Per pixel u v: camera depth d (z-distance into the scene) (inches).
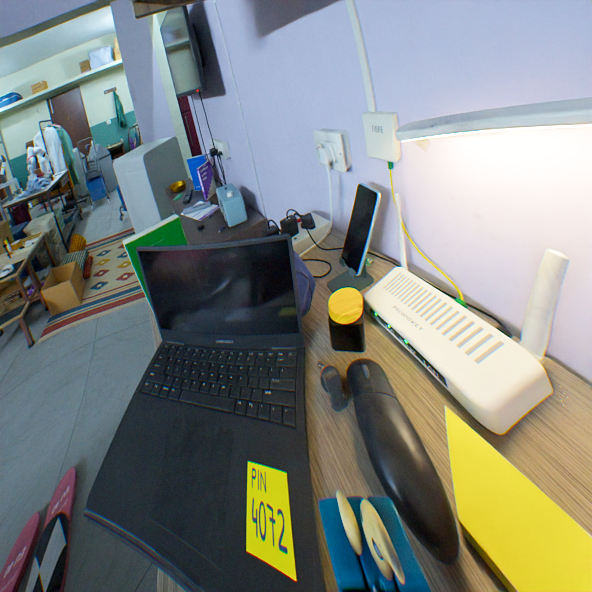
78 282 78.36
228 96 51.35
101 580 30.36
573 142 10.20
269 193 45.07
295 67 29.07
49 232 106.54
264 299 16.39
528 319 11.72
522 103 10.78
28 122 232.12
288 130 34.14
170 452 12.31
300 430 11.52
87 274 88.72
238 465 11.21
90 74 234.02
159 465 12.10
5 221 86.35
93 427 41.02
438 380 12.08
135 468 12.35
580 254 11.10
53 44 206.99
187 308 18.48
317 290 20.75
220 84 53.74
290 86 31.06
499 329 12.99
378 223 21.77
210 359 16.72
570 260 11.35
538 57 10.18
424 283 15.43
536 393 11.41
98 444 38.88
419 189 16.69
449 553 9.09
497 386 11.17
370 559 6.84
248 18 35.81
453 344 12.35
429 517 9.26
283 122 34.82
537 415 11.44
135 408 14.57
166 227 22.92
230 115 53.12
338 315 14.22
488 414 10.79
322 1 22.01
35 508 36.96
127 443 13.24
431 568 9.36
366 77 19.26
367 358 13.08
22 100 211.46
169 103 134.98
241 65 42.21
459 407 11.58
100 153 194.21
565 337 12.46
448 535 9.14
